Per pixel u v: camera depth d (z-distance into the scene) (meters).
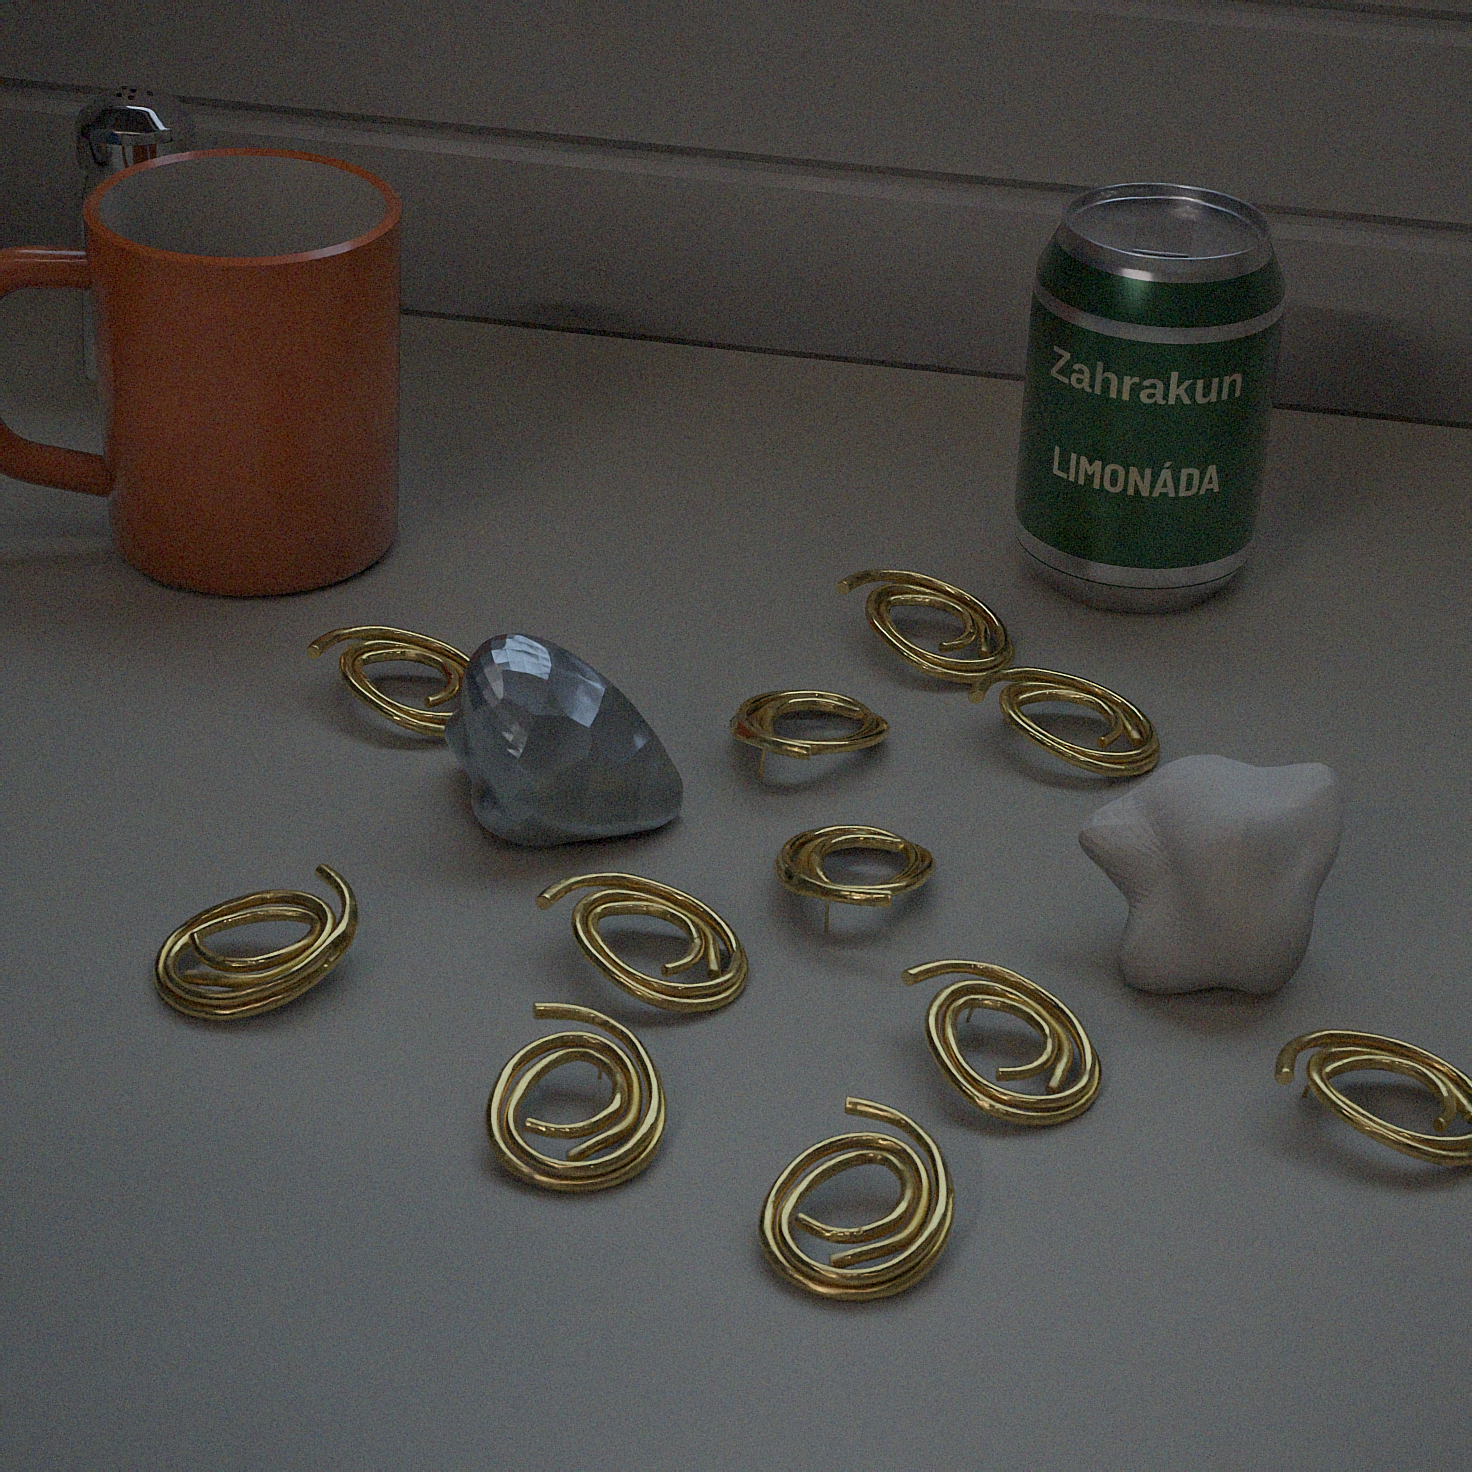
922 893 0.787
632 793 0.792
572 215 1.067
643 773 0.795
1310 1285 0.670
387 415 0.897
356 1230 0.673
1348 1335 0.657
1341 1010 0.752
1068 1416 0.634
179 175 0.909
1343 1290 0.669
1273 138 1.016
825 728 0.851
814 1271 0.659
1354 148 1.013
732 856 0.798
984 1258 0.673
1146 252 0.867
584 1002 0.744
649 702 0.859
